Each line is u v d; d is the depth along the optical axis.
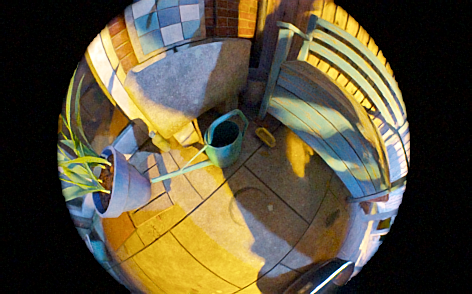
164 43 0.248
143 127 0.555
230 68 0.375
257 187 0.526
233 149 0.423
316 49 0.347
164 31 0.194
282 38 0.241
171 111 0.327
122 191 0.193
